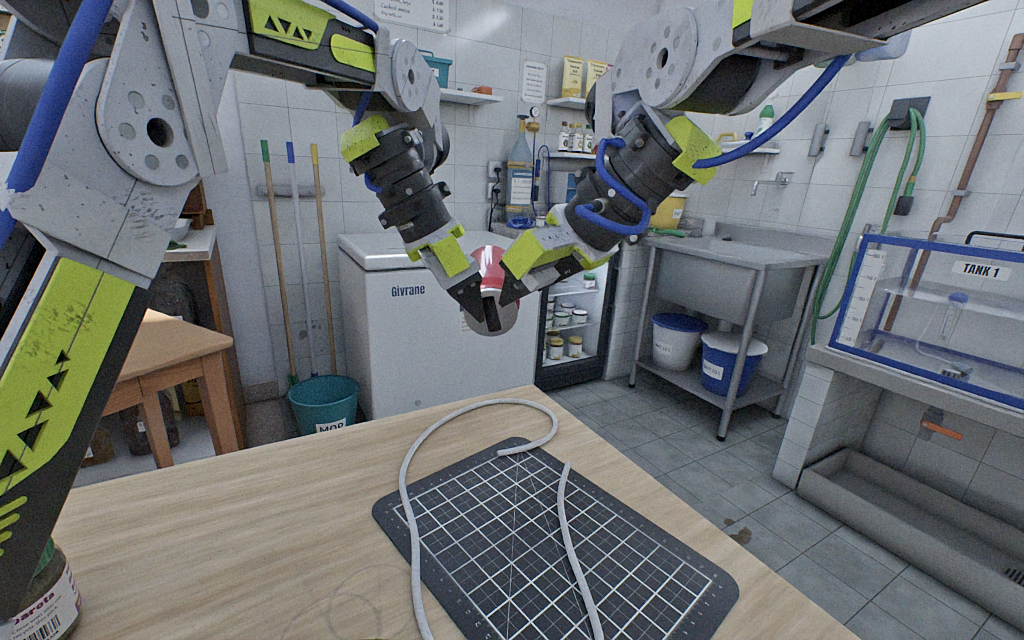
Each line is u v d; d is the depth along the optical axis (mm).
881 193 1898
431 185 438
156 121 194
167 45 185
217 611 348
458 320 1969
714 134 2522
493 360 2139
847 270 2043
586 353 2736
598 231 363
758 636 351
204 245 1505
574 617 355
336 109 2036
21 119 172
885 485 1806
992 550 1525
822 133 2030
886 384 1488
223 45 214
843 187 2015
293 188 1910
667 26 273
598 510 469
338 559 399
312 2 1867
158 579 371
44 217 155
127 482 477
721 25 239
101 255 177
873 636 1248
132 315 192
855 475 1882
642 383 2691
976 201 1655
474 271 411
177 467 503
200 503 454
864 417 1969
